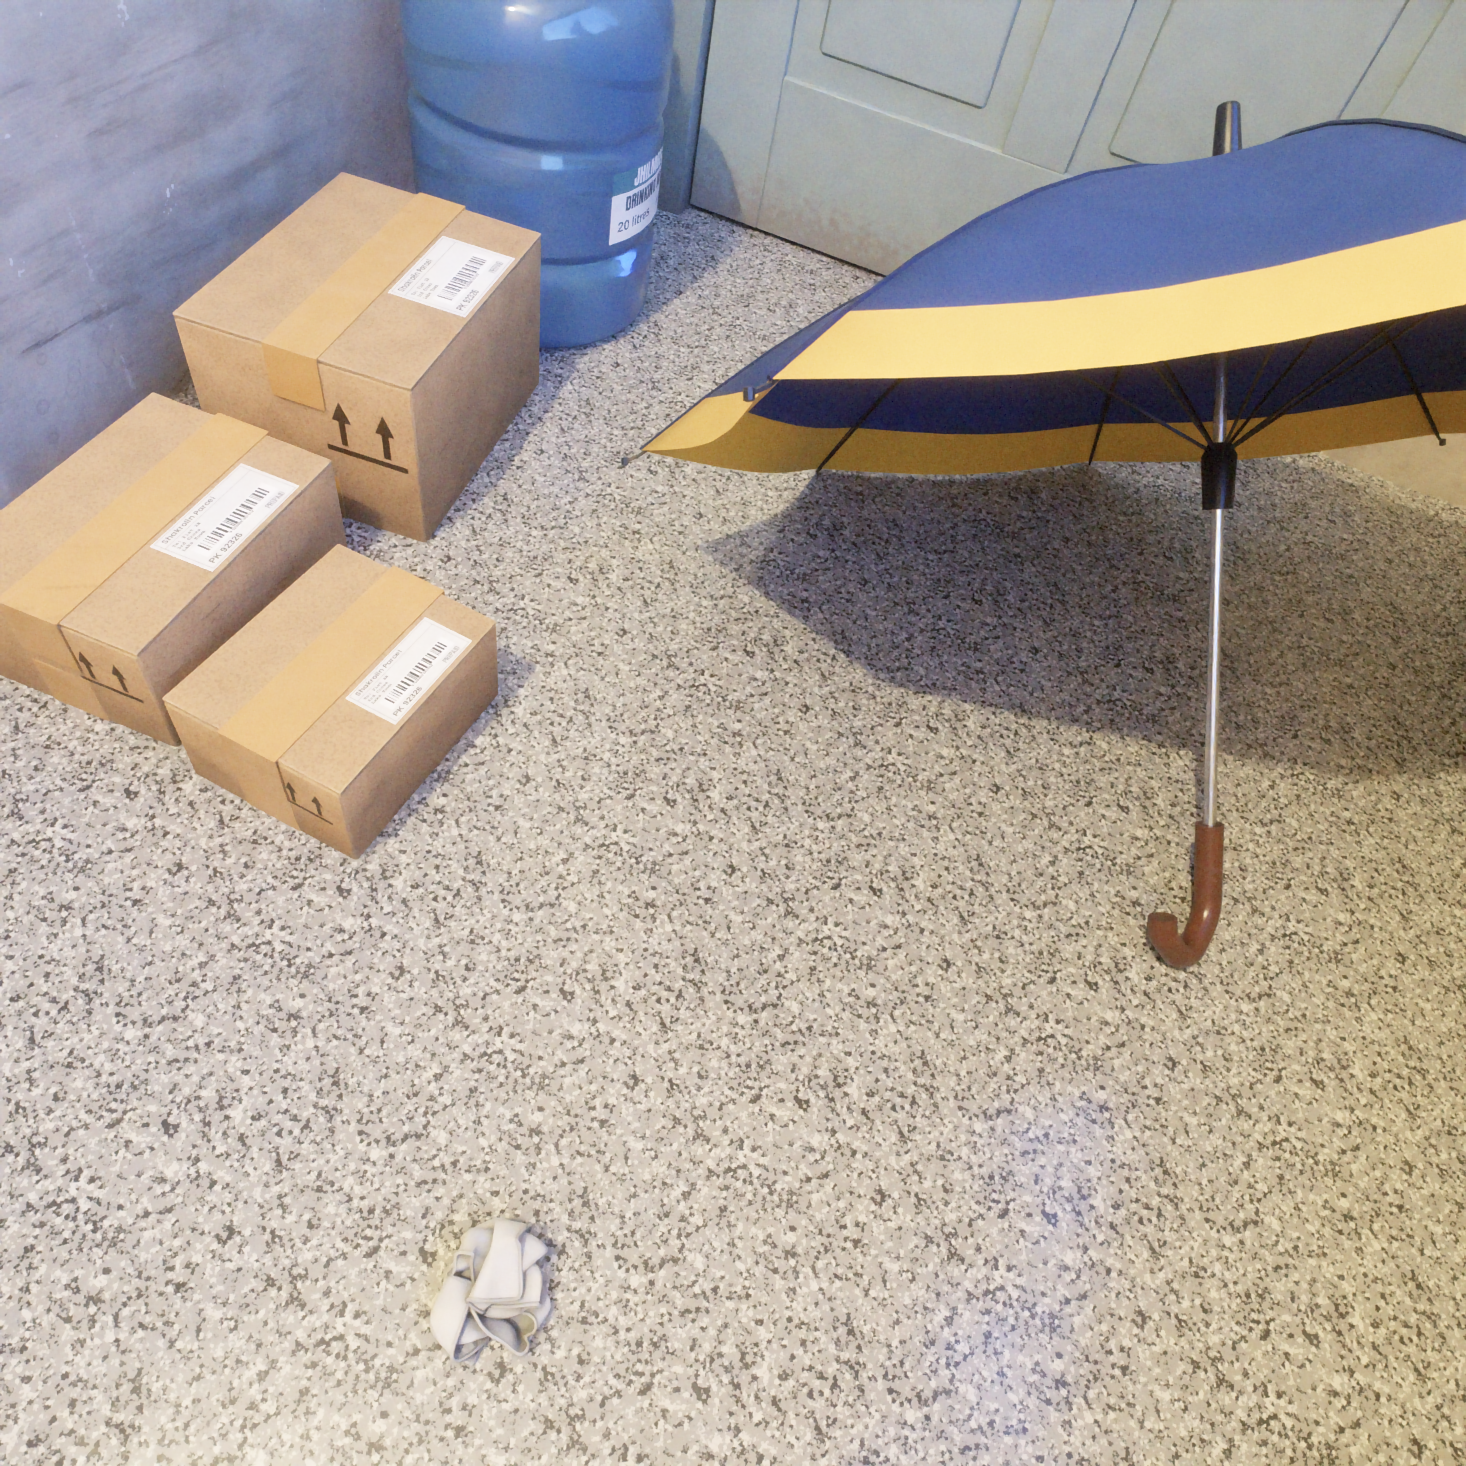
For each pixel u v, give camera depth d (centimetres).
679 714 90.7
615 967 75.9
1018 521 114.3
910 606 103.5
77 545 76.4
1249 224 48.9
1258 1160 75.2
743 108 130.9
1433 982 86.9
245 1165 64.3
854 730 92.9
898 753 92.1
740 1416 60.7
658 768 87.0
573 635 94.1
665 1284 64.1
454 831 80.3
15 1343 57.2
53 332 88.2
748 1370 62.1
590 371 117.9
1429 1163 77.2
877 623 101.4
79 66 80.9
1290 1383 66.6
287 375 86.3
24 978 68.7
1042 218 57.7
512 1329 60.3
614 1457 58.6
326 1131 66.2
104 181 87.0
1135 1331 67.0
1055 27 112.7
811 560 105.2
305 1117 66.5
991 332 49.4
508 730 86.8
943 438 111.5
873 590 104.0
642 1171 67.8
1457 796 100.2
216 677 74.1
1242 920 87.5
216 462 83.8
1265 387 104.7
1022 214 59.0
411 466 90.7
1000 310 50.4
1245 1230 72.0
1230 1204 72.9
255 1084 67.1
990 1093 74.8
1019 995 79.9
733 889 81.3
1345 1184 75.2
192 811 77.8
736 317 129.3
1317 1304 69.8
